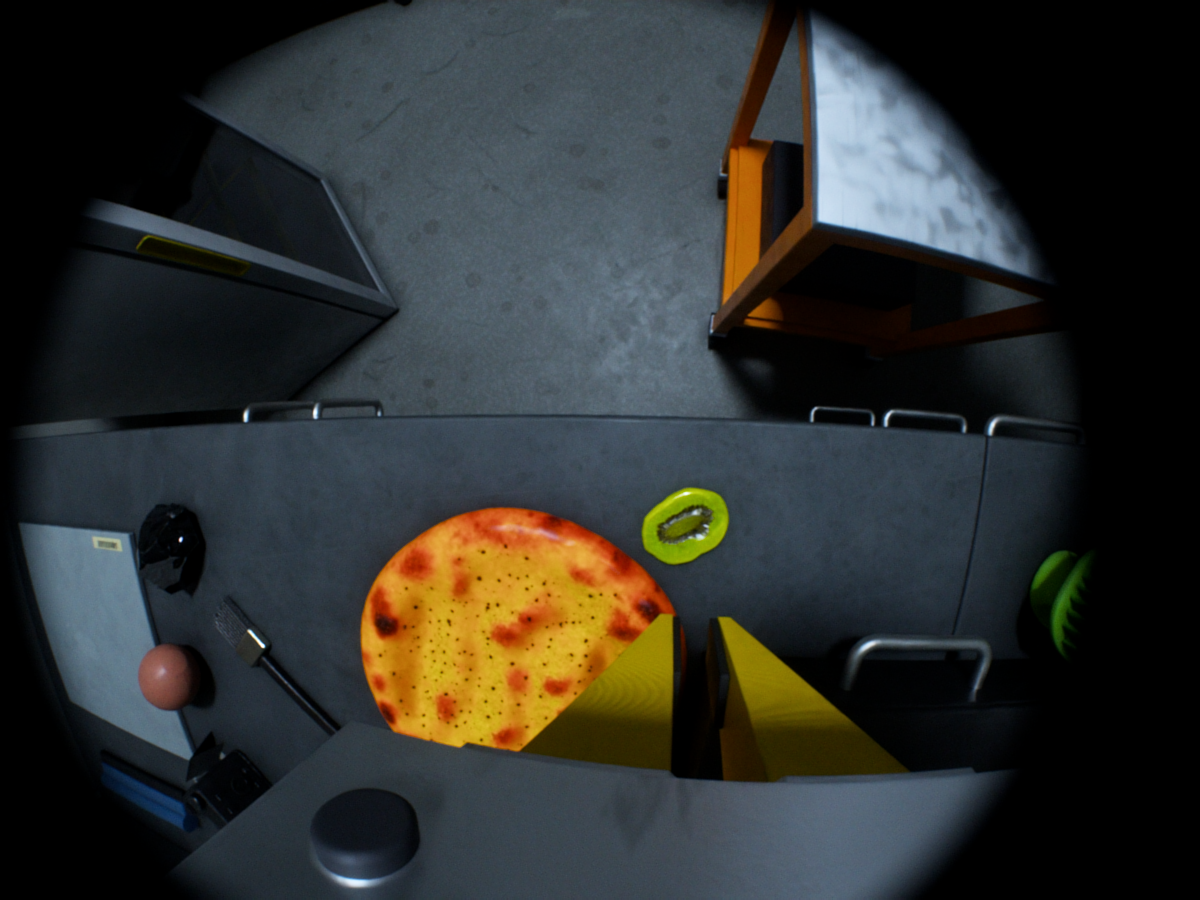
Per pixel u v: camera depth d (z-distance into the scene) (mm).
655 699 72
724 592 270
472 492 287
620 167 973
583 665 280
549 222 1028
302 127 1080
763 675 80
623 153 964
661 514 262
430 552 276
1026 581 230
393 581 285
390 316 1138
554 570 266
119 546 357
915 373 933
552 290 1058
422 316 1124
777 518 257
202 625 359
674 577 274
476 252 1071
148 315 570
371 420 291
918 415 495
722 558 267
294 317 865
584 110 956
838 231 325
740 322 812
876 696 214
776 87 859
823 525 252
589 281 1039
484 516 272
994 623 239
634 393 1069
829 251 656
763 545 261
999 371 882
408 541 301
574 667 281
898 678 229
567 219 1019
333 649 331
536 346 1089
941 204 291
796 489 252
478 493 286
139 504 350
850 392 975
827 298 749
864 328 754
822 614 261
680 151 940
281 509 316
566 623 280
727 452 255
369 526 304
